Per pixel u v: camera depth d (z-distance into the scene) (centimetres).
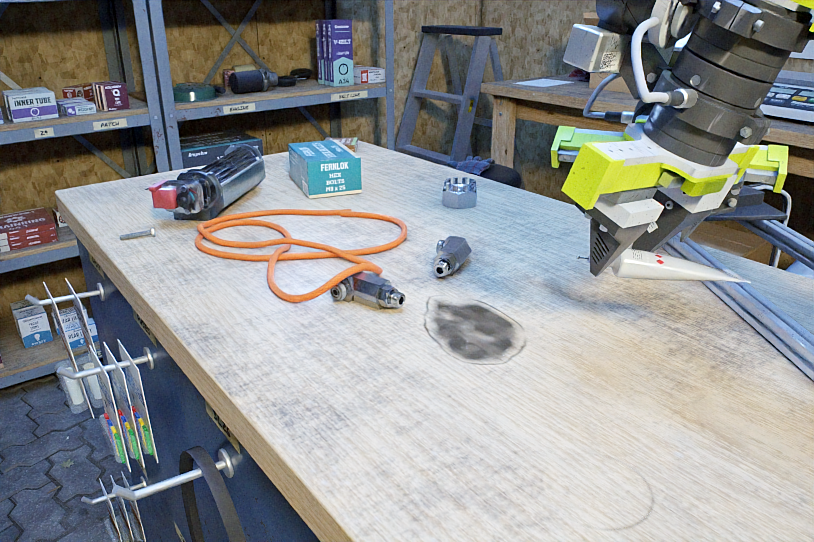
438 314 58.6
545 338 54.3
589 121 215.6
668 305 59.9
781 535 34.0
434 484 38.2
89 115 189.9
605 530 34.7
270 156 116.2
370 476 38.9
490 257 71.1
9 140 178.9
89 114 191.4
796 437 41.7
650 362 50.6
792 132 157.5
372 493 37.5
